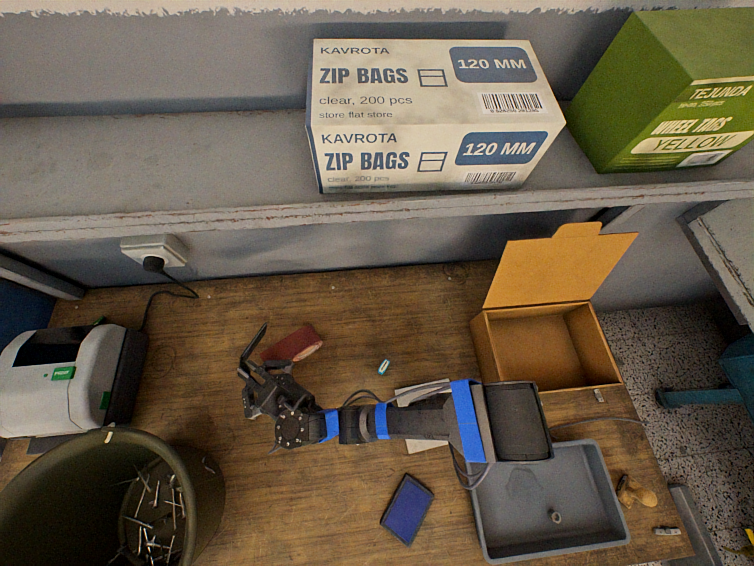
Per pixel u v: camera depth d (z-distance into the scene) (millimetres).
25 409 570
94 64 341
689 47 278
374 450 692
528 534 635
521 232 799
